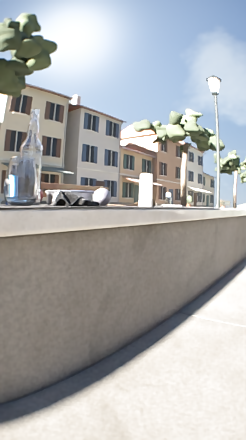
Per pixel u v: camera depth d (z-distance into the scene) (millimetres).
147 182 1033
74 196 697
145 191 1035
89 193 872
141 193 1043
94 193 842
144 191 1036
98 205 780
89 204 732
